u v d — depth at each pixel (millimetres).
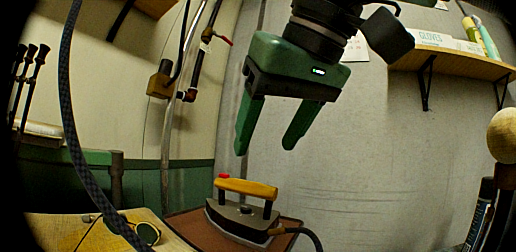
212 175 682
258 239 241
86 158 163
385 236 341
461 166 244
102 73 246
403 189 353
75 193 152
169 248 164
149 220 220
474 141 221
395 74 419
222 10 685
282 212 522
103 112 262
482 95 203
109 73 267
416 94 375
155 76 334
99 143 248
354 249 378
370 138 437
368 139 440
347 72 150
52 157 83
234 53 759
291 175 534
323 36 107
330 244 420
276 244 259
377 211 379
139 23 321
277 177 555
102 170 248
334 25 99
